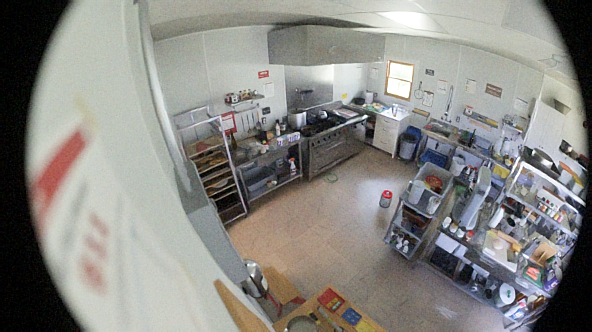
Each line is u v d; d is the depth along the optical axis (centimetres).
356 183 336.2
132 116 26.9
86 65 9.0
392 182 332.6
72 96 6.8
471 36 140.7
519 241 100.2
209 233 61.2
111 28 15.7
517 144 209.6
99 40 11.6
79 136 7.6
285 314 157.7
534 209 77.7
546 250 65.1
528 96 166.7
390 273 190.0
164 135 46.8
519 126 198.0
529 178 168.9
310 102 359.6
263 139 289.9
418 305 148.4
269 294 161.6
